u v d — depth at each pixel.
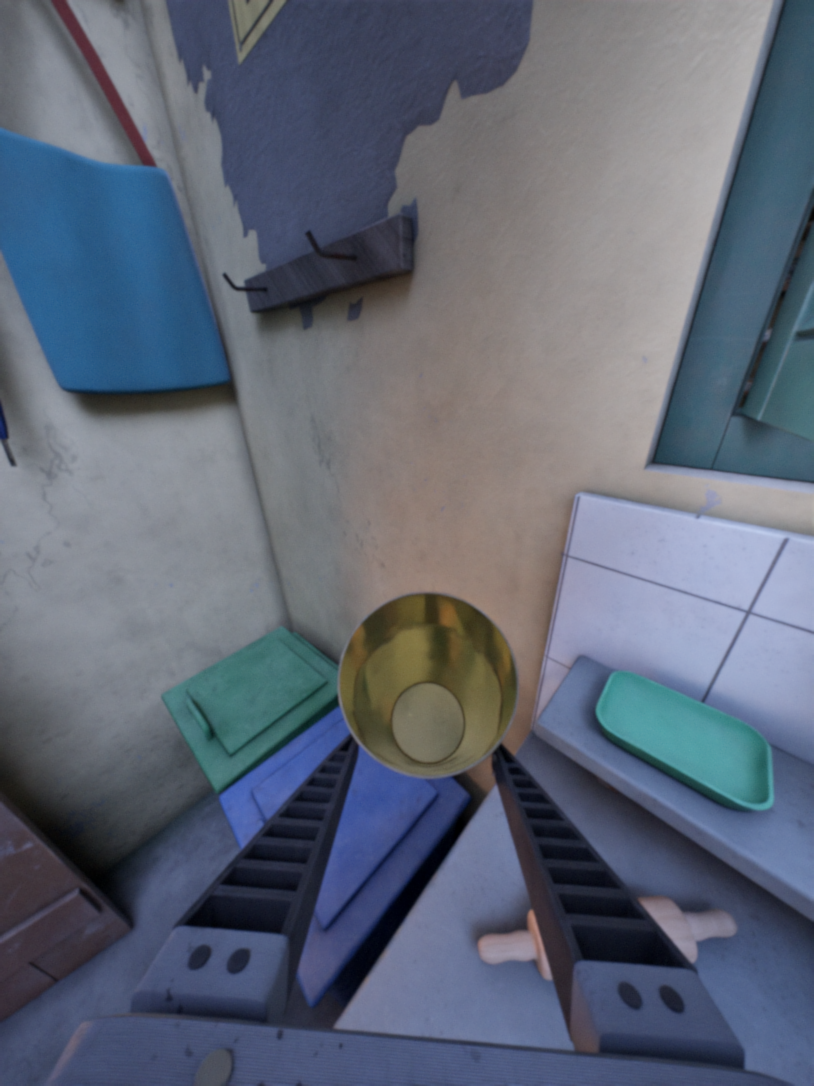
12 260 0.539
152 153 0.640
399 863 0.559
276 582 1.096
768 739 0.307
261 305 0.603
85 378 0.630
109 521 0.749
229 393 0.846
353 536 0.699
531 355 0.347
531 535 0.418
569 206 0.287
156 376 0.702
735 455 0.292
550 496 0.385
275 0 0.403
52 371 0.603
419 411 0.471
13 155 0.510
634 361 0.293
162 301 0.666
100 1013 0.750
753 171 0.236
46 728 0.773
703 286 0.271
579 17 0.247
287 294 0.544
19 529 0.654
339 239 0.436
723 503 0.285
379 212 0.407
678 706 0.328
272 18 0.414
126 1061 0.060
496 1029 0.283
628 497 0.332
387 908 0.516
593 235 0.283
